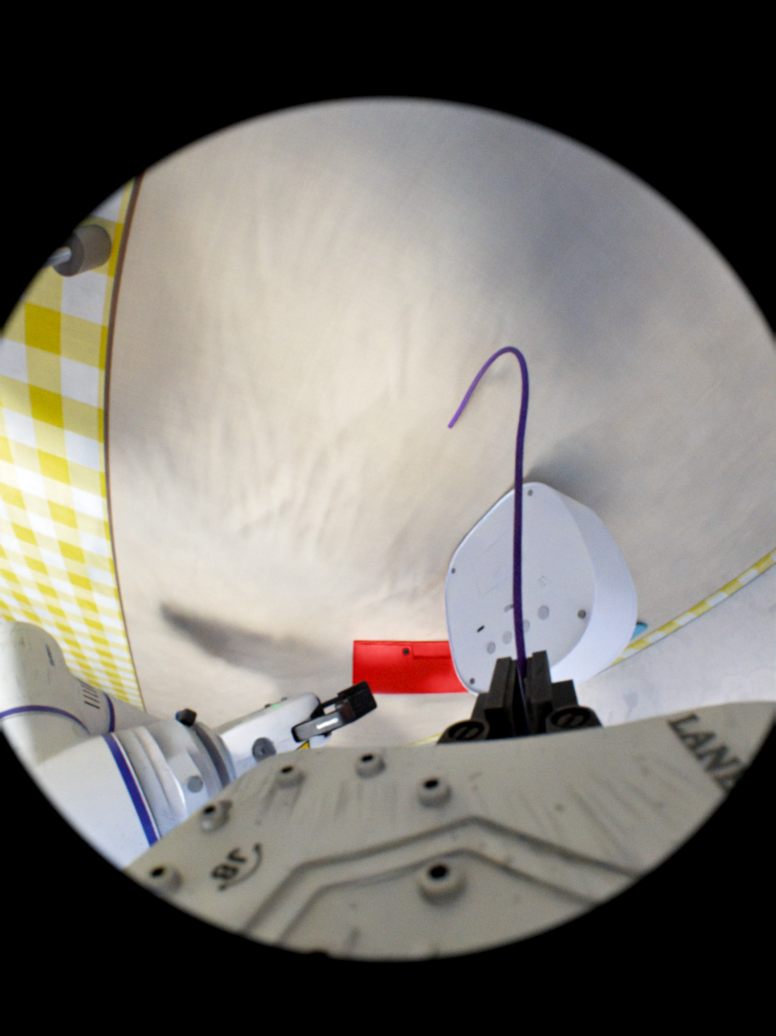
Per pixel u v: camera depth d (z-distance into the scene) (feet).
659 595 1.453
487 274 0.567
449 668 1.547
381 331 0.648
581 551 0.673
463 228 0.508
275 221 0.487
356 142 0.399
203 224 0.472
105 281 0.512
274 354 0.670
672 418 0.781
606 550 0.701
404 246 0.532
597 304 0.594
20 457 0.778
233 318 0.607
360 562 1.165
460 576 1.047
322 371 0.704
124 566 1.153
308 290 0.583
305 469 0.887
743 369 0.656
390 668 1.521
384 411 0.779
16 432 0.719
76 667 2.008
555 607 0.693
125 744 0.610
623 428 0.810
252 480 0.904
